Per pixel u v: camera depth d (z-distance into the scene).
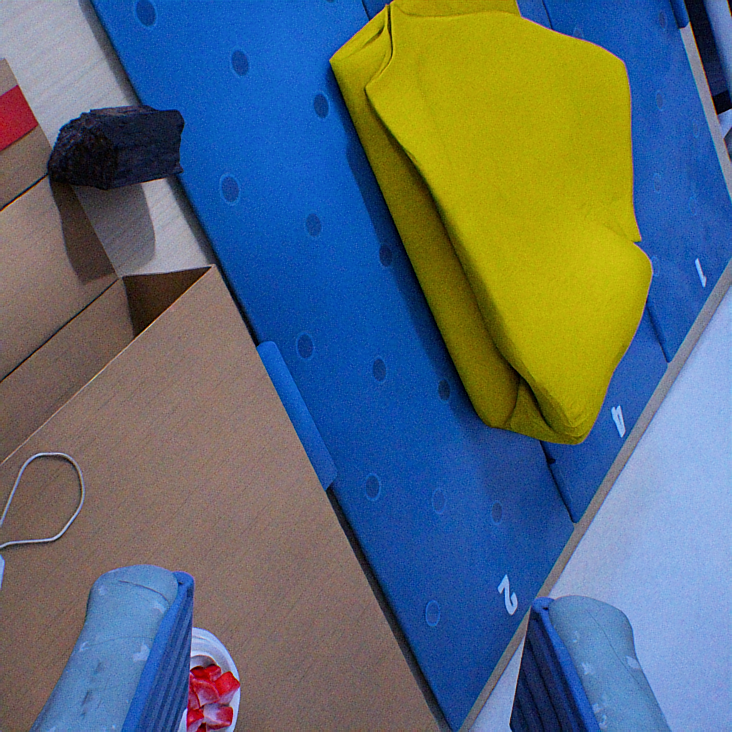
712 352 1.321
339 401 0.885
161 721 0.178
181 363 0.693
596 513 1.167
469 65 0.985
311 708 0.760
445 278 0.948
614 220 1.153
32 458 0.615
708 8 1.418
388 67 0.884
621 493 1.185
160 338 0.682
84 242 0.733
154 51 0.768
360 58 0.879
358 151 0.911
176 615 0.185
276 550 0.743
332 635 0.777
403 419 0.938
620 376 1.189
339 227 0.892
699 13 1.740
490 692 1.028
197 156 0.792
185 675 0.195
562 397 0.969
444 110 0.958
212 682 0.630
